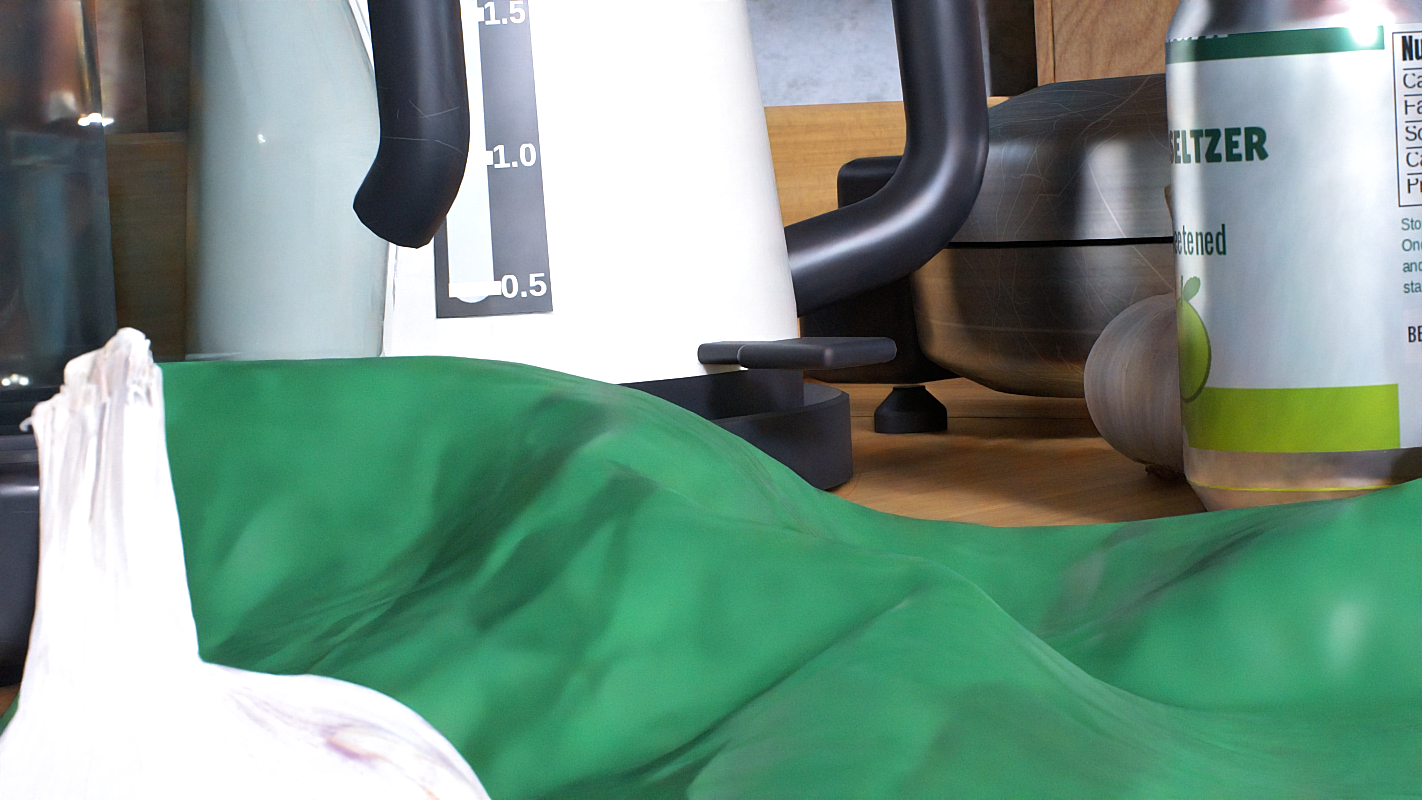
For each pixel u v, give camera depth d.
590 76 0.820
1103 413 0.839
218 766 0.280
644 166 0.825
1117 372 0.833
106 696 0.283
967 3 0.909
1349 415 0.706
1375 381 0.705
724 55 0.851
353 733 0.288
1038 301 0.943
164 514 0.295
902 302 1.043
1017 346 0.952
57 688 0.285
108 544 0.290
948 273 0.973
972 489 0.853
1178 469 0.834
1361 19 0.700
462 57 0.621
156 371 0.296
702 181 0.837
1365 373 0.705
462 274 0.810
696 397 0.830
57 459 0.294
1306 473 0.709
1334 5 0.702
